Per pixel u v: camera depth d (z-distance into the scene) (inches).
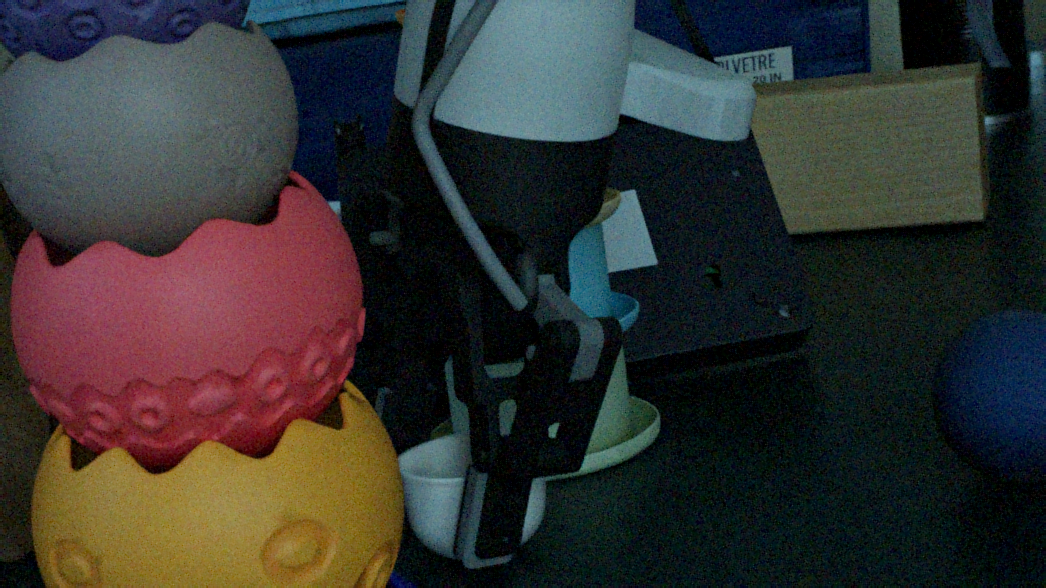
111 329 18.37
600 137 22.68
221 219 18.66
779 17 48.56
